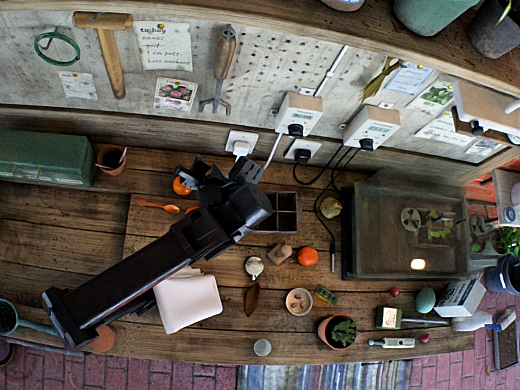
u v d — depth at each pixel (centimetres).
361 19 40.0
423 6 36.6
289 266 94.4
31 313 77.4
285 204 99.2
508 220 102.4
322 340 89.8
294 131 75.4
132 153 95.5
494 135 70.8
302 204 100.4
